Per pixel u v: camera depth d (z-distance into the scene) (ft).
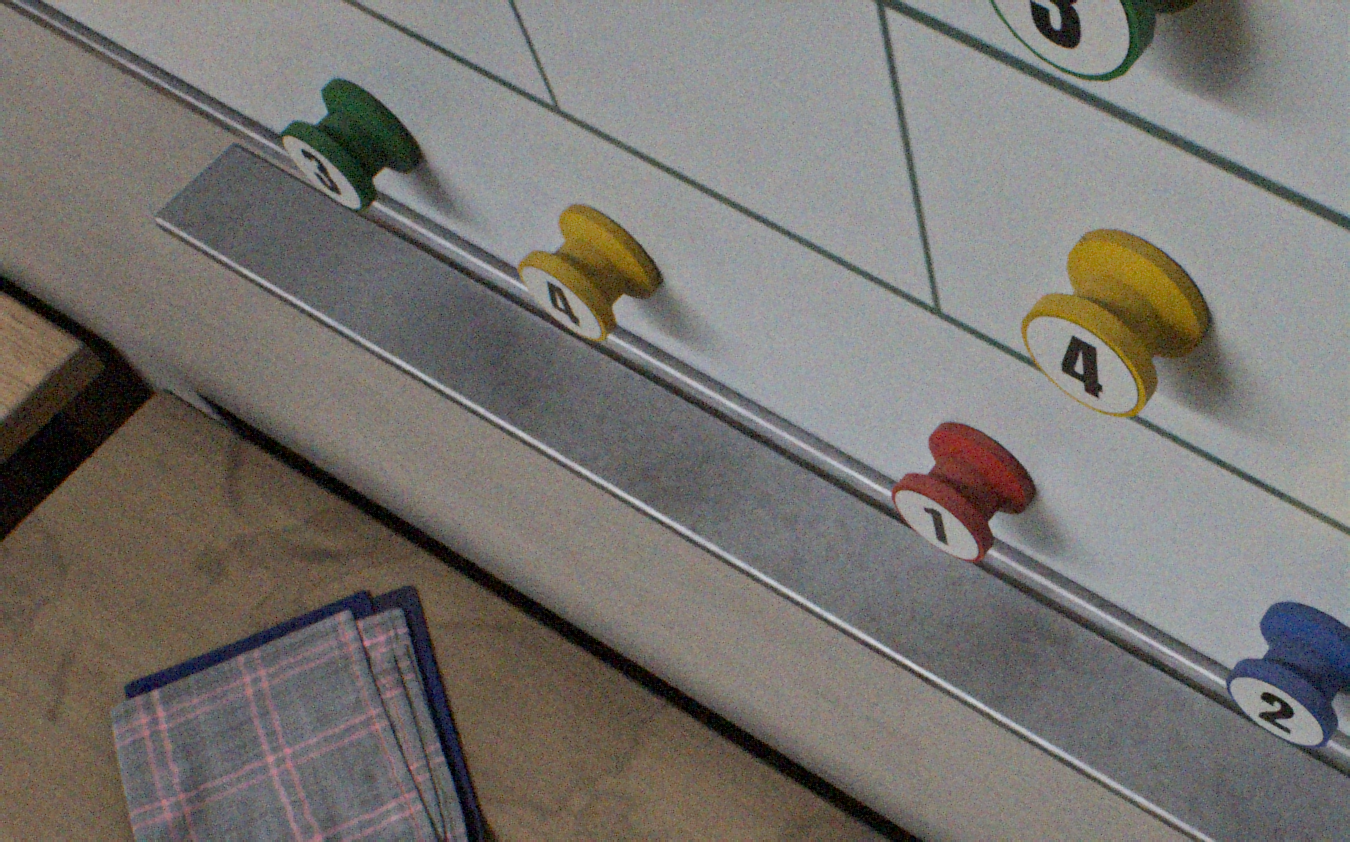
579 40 1.177
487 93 1.324
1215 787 1.401
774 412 1.518
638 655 2.771
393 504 2.896
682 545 2.145
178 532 2.879
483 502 2.538
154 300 2.684
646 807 2.665
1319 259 0.917
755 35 1.050
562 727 2.723
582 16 1.149
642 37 1.127
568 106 1.265
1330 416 1.030
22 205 2.671
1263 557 1.221
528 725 2.725
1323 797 1.397
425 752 2.683
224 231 1.649
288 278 1.625
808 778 2.794
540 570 2.681
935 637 1.461
